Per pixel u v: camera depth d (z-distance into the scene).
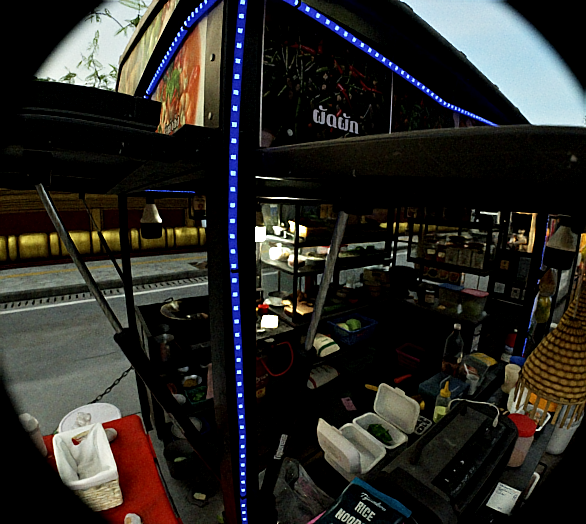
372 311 3.061
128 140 0.269
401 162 0.172
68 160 0.471
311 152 0.238
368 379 2.314
